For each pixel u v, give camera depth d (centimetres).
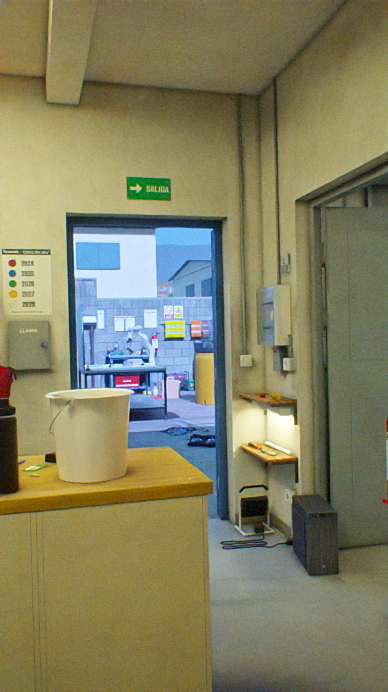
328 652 248.5
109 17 309.3
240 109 411.2
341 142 308.7
